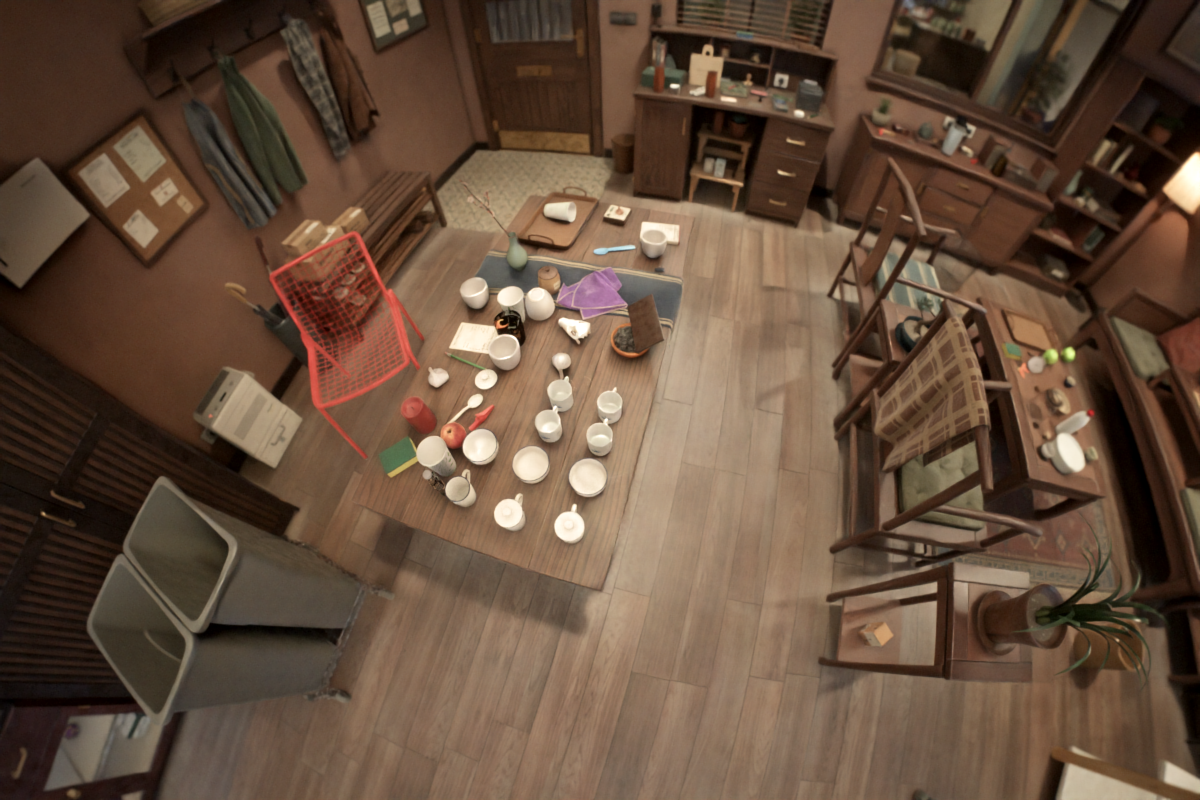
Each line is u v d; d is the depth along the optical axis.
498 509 0.913
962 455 1.287
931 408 1.058
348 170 2.123
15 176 0.543
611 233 1.505
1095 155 1.488
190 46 0.955
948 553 1.297
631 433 1.080
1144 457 1.312
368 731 1.234
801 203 2.471
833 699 1.257
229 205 1.455
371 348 2.218
